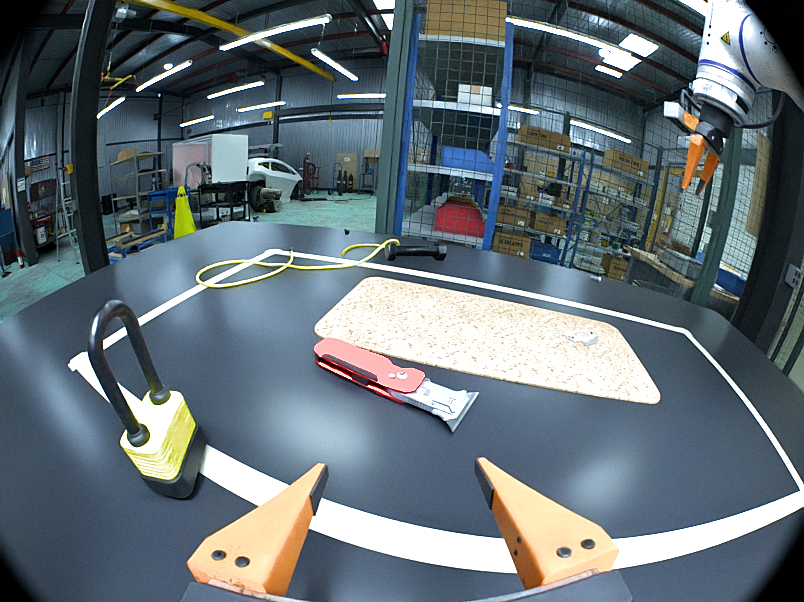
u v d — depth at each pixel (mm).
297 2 4266
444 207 1420
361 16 5347
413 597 117
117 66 5008
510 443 231
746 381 282
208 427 213
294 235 812
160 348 296
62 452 129
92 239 1782
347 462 207
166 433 136
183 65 3749
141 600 69
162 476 130
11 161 2174
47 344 239
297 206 7391
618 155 2905
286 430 228
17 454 94
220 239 756
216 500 156
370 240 804
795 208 387
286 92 10032
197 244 708
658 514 139
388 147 1126
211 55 7209
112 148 7725
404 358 335
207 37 5426
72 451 136
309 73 9177
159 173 10859
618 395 281
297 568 126
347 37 7032
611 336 413
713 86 142
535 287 590
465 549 146
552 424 250
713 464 163
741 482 125
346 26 6535
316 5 5168
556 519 69
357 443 225
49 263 3034
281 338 350
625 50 2233
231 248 678
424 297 485
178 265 555
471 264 685
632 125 7343
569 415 260
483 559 139
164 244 710
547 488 186
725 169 685
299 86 9823
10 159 2173
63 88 3913
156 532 117
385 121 1077
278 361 310
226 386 262
